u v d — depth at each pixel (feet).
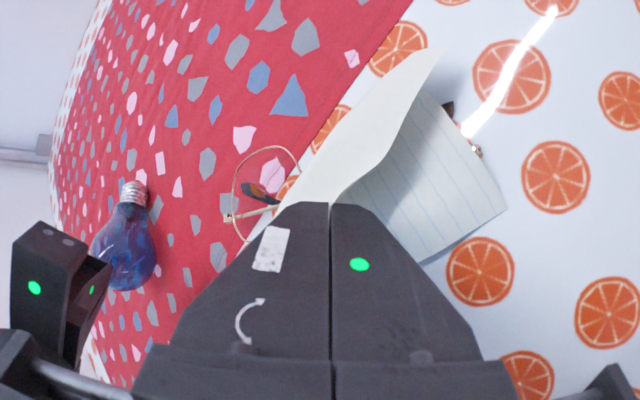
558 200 0.368
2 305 1.246
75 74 1.840
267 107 0.679
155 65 1.022
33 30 1.587
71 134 1.694
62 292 0.331
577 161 0.354
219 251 0.744
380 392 0.166
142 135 1.028
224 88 0.772
